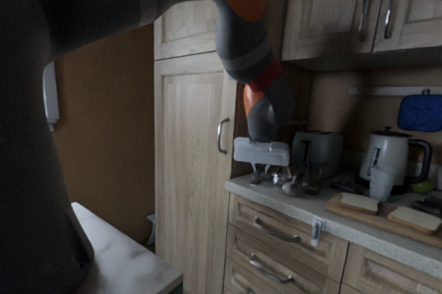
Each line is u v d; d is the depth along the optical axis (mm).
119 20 358
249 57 559
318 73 1216
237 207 910
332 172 995
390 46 729
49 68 1275
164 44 1131
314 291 717
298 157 979
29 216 294
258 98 685
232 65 583
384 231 580
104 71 1487
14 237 281
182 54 1041
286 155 793
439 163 925
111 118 1573
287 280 754
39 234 304
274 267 814
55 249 321
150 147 1825
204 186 1039
